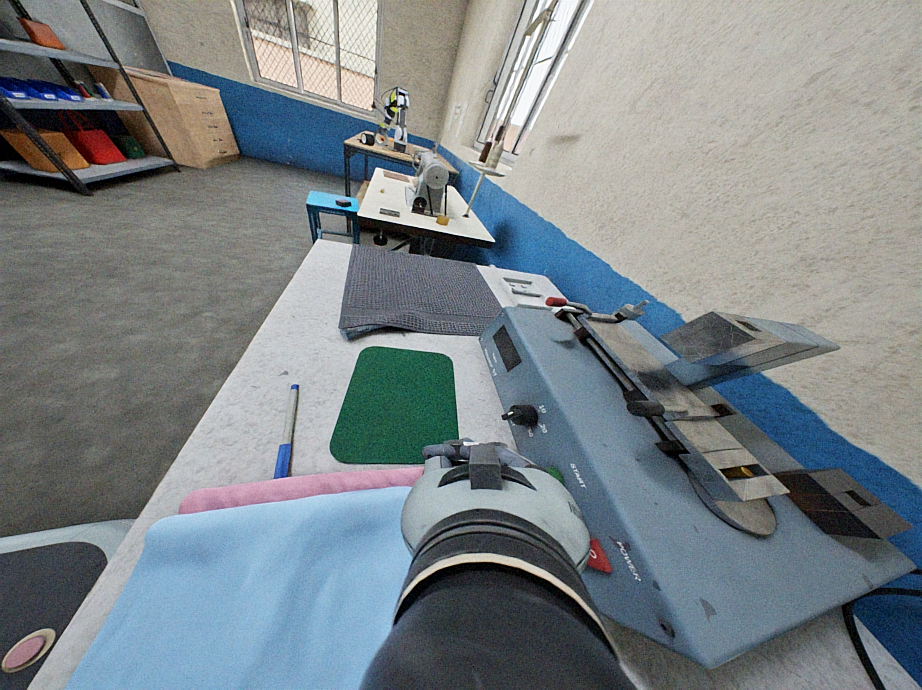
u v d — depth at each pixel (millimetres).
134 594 154
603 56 731
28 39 1624
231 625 147
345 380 330
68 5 1874
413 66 2890
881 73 303
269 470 235
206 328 1133
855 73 321
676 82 529
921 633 250
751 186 402
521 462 152
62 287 1113
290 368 324
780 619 150
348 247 627
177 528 170
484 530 78
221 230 1809
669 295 498
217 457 233
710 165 457
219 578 162
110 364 912
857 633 246
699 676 200
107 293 1147
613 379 292
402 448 278
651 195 554
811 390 327
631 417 251
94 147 1845
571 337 342
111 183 1942
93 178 1738
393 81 2984
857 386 297
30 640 363
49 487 644
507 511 94
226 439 246
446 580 64
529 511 97
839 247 318
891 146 292
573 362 299
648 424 249
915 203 276
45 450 695
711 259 441
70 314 1024
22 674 348
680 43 530
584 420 233
